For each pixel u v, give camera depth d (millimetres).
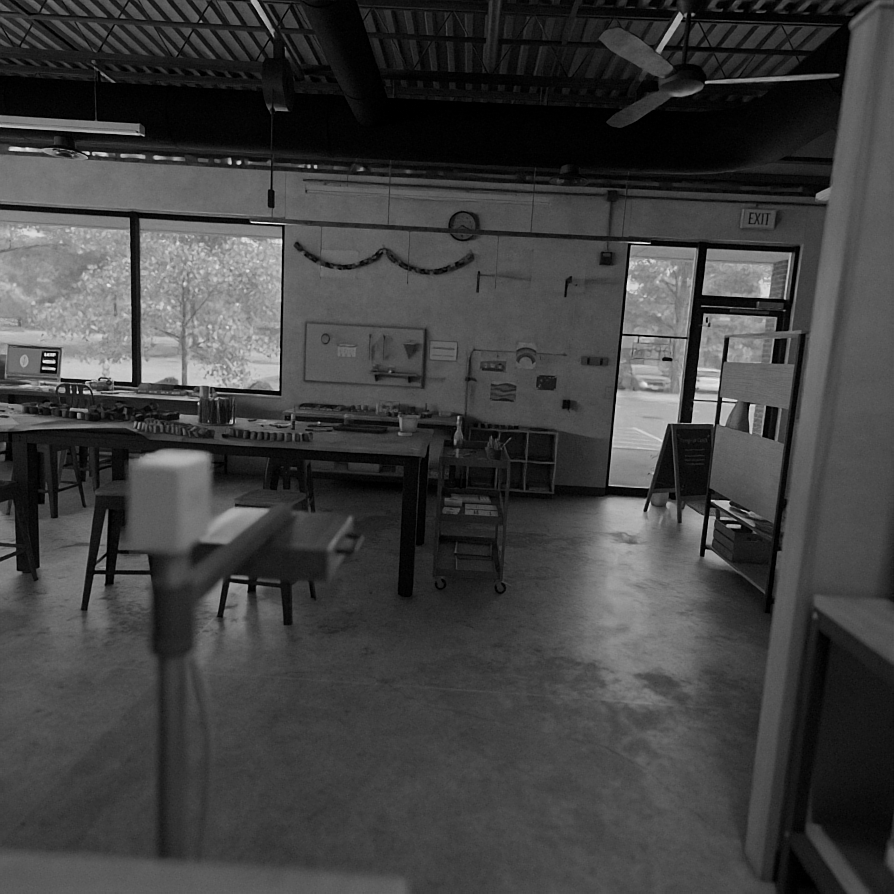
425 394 7456
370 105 4713
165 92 5177
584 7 4830
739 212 7089
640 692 3138
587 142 5120
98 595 3924
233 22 5467
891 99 1734
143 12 5367
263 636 3499
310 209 7219
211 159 7201
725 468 5026
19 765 2380
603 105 6762
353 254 7270
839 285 1794
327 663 3243
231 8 5172
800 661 1949
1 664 3075
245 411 7546
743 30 5134
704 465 6701
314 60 5999
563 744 2682
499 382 7411
